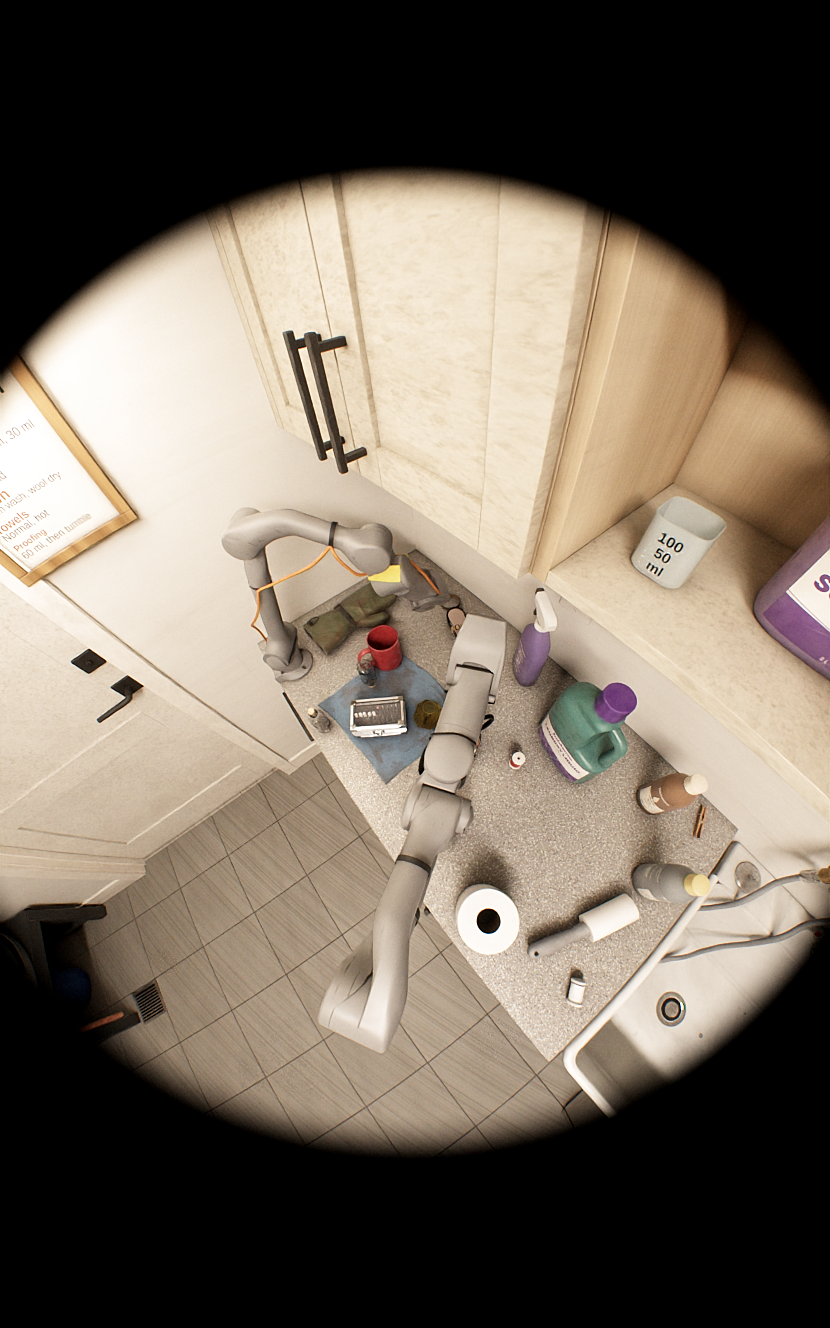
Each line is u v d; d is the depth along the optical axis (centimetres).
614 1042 62.7
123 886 136.6
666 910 53.8
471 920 50.2
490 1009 107.1
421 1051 100.8
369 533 53.9
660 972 69.8
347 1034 24.5
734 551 30.3
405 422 32.1
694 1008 63.4
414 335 23.8
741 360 24.1
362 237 20.3
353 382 33.2
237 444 59.4
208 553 71.0
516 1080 92.1
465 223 14.7
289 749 152.3
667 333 16.6
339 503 83.9
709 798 63.0
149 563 63.6
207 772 136.2
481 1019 105.5
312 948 123.9
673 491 36.5
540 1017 47.4
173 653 81.7
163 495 57.0
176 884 139.6
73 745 84.5
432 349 23.4
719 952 65.5
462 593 101.1
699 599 27.3
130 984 115.0
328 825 151.5
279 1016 109.7
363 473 44.7
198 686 94.3
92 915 123.6
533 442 21.3
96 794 101.9
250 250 31.6
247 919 130.9
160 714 99.0
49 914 105.0
